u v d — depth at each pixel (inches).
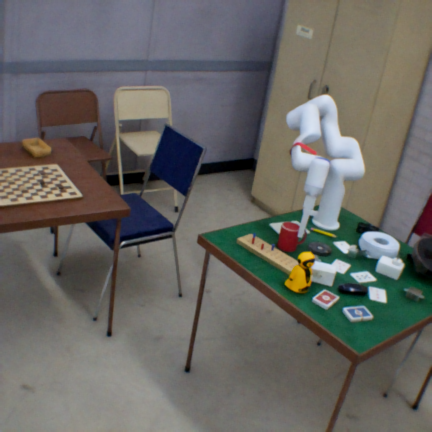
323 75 144.12
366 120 135.25
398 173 151.22
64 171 106.78
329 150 99.07
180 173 118.41
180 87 169.52
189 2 157.81
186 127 177.63
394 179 152.61
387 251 93.75
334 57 140.15
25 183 98.75
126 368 103.80
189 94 172.52
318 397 104.45
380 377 111.93
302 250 93.67
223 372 106.90
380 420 101.07
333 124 99.69
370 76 132.12
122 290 125.30
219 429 94.12
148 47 157.34
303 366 111.78
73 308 116.91
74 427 89.55
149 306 121.70
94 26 145.58
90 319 114.66
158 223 116.31
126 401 96.54
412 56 133.39
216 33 167.70
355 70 135.47
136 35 153.56
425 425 101.23
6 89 139.94
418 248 90.44
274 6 174.86
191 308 123.40
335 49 139.45
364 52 132.35
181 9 157.46
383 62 128.50
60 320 112.82
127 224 113.94
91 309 117.60
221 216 164.80
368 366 114.53
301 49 148.88
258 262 88.11
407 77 135.91
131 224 114.20
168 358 108.05
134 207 120.96
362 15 130.90
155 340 112.14
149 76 161.63
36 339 106.65
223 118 184.28
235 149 193.40
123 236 110.56
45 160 109.99
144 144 151.82
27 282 122.19
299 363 112.43
